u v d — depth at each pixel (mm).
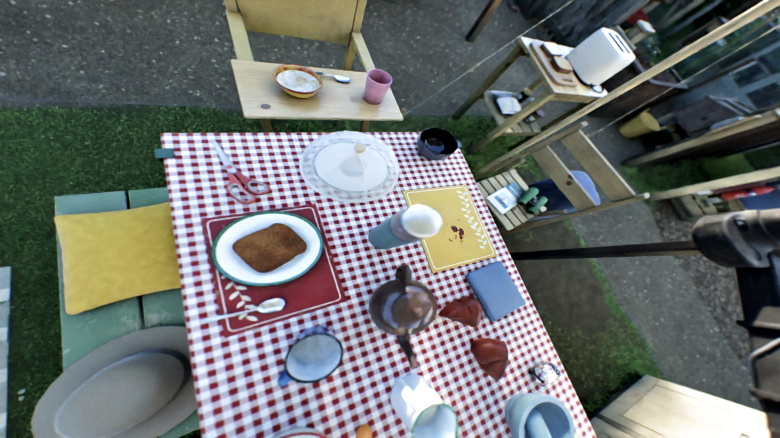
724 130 1914
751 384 1995
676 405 1291
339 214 576
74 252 570
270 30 782
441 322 567
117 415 475
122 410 479
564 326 1565
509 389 566
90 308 563
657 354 1758
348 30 836
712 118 2439
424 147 655
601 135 2638
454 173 747
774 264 435
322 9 744
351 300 518
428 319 451
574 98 1301
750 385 1992
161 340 589
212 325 426
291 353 432
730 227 430
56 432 449
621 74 2358
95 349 555
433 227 378
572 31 2719
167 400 540
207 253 457
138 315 601
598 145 2539
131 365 510
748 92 3053
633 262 2042
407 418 405
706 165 3215
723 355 2011
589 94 1268
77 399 463
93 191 997
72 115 1066
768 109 1886
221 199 502
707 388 1809
